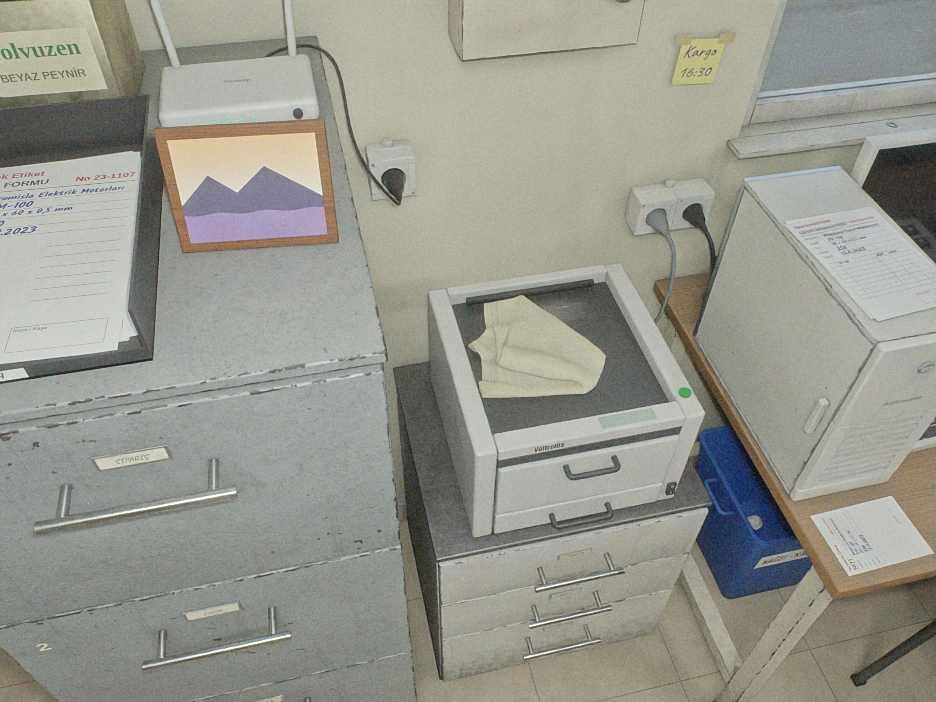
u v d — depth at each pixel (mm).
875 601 1916
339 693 1181
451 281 1476
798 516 1215
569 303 1401
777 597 1920
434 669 1788
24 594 796
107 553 777
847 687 1773
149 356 651
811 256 1087
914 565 1161
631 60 1222
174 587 853
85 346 657
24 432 629
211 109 878
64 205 789
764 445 1280
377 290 1450
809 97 1405
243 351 664
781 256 1147
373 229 1345
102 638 897
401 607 1017
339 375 671
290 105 893
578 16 1054
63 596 815
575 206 1412
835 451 1131
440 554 1305
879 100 1443
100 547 767
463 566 1329
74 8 798
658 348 1293
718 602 1909
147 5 1003
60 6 794
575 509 1316
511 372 1279
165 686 1026
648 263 1565
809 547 1188
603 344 1332
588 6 1047
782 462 1234
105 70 849
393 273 1428
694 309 1532
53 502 701
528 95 1225
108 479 695
